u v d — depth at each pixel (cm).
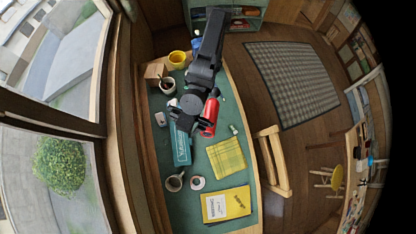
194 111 33.4
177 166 67.3
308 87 126.0
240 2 101.7
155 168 69.0
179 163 64.0
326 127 110.3
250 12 119.9
